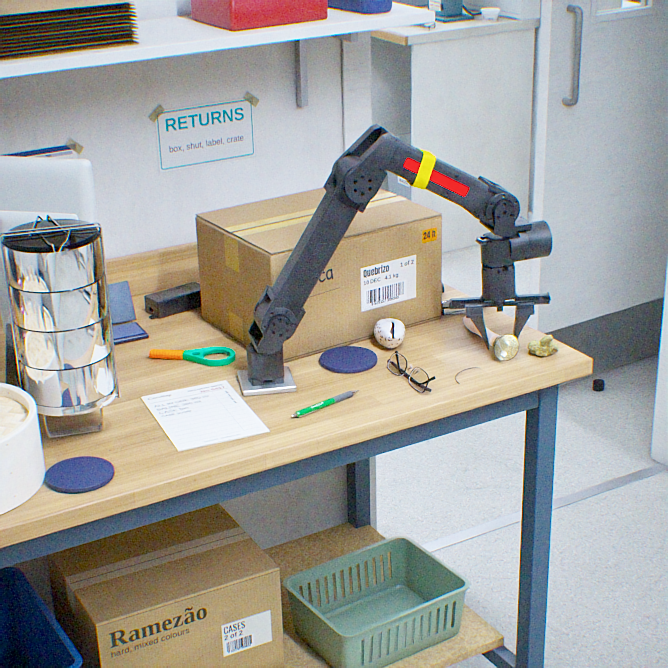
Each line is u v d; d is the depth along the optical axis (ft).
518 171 17.987
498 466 12.302
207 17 7.676
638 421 13.079
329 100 8.776
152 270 8.483
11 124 7.739
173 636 7.852
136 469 6.345
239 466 6.418
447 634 8.624
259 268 7.286
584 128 12.733
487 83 17.192
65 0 7.109
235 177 8.623
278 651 8.294
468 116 17.226
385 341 7.507
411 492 11.897
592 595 10.348
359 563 8.950
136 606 7.711
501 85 17.319
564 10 12.079
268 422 6.773
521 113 17.655
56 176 6.703
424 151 6.889
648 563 10.745
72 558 8.204
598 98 12.698
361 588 9.021
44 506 6.042
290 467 6.770
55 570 8.213
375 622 8.832
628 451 12.511
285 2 7.583
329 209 6.808
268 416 6.836
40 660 8.115
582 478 12.056
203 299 8.003
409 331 7.831
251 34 7.387
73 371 6.327
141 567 8.092
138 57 7.094
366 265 7.532
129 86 8.026
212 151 8.465
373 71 18.309
